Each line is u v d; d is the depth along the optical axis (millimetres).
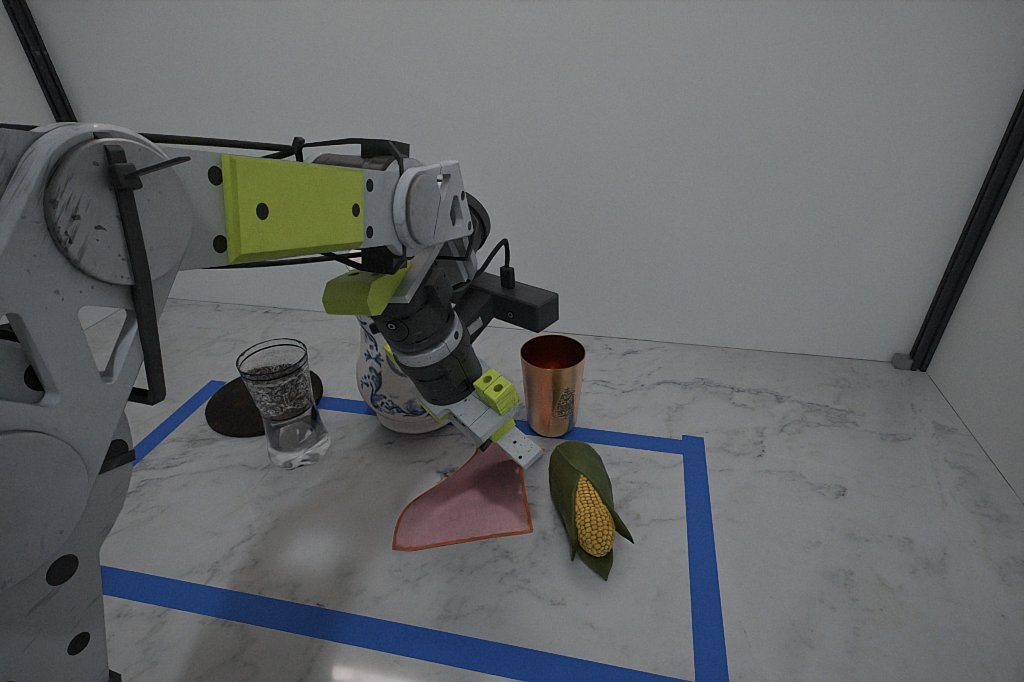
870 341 802
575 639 470
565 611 492
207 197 192
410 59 732
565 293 865
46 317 143
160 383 177
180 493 623
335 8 718
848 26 617
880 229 720
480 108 745
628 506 592
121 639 480
